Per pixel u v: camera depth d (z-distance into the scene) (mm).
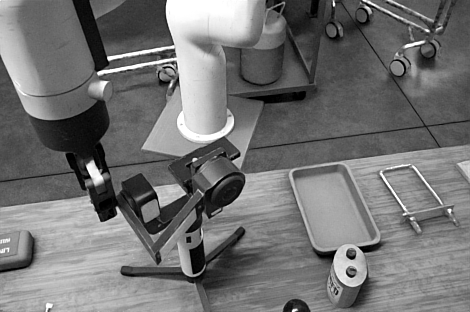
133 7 3207
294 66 2497
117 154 2208
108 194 469
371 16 2990
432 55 2718
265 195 896
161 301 743
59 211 870
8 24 344
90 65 416
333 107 2447
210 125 939
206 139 948
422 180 907
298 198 853
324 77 2632
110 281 768
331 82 2599
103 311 731
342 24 2868
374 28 3002
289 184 915
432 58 2761
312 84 2329
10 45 359
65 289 758
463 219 854
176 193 900
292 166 2150
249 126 990
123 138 2286
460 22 3052
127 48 2848
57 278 772
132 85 2586
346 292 693
